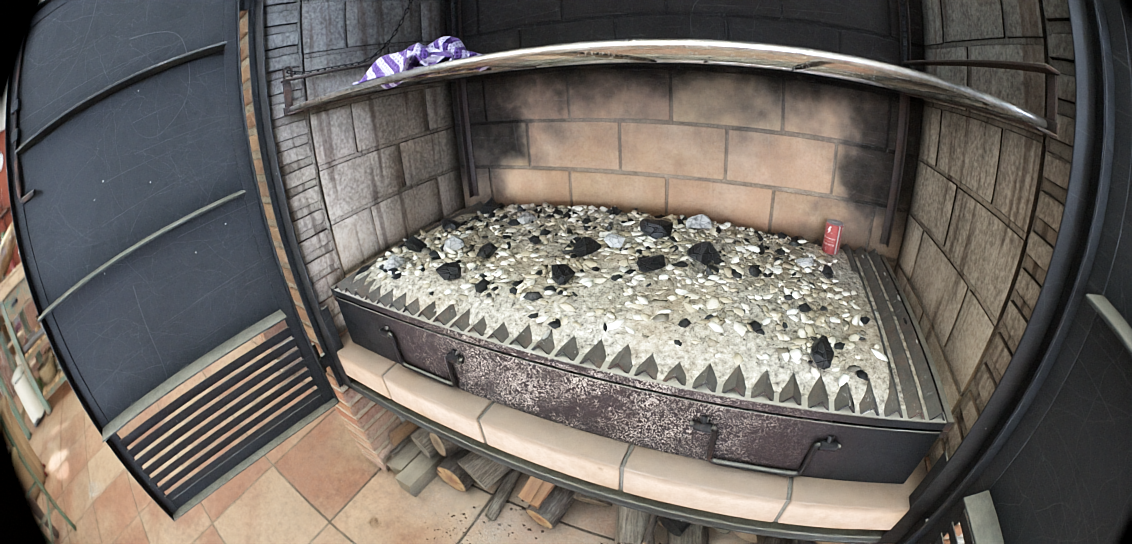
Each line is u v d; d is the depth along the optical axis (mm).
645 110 781
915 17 454
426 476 875
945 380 390
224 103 412
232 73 404
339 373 737
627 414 481
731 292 535
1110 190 75
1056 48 116
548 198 965
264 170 527
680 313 503
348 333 752
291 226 572
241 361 511
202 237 432
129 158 278
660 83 744
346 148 695
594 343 497
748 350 445
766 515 414
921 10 452
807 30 576
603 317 515
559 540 755
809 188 709
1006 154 267
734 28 634
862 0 495
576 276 603
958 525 285
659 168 825
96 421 214
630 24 709
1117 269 72
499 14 798
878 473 366
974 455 254
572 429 536
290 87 504
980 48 279
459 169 1049
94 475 417
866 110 591
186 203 394
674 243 670
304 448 937
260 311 550
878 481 370
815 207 719
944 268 454
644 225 690
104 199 246
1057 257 154
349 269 757
